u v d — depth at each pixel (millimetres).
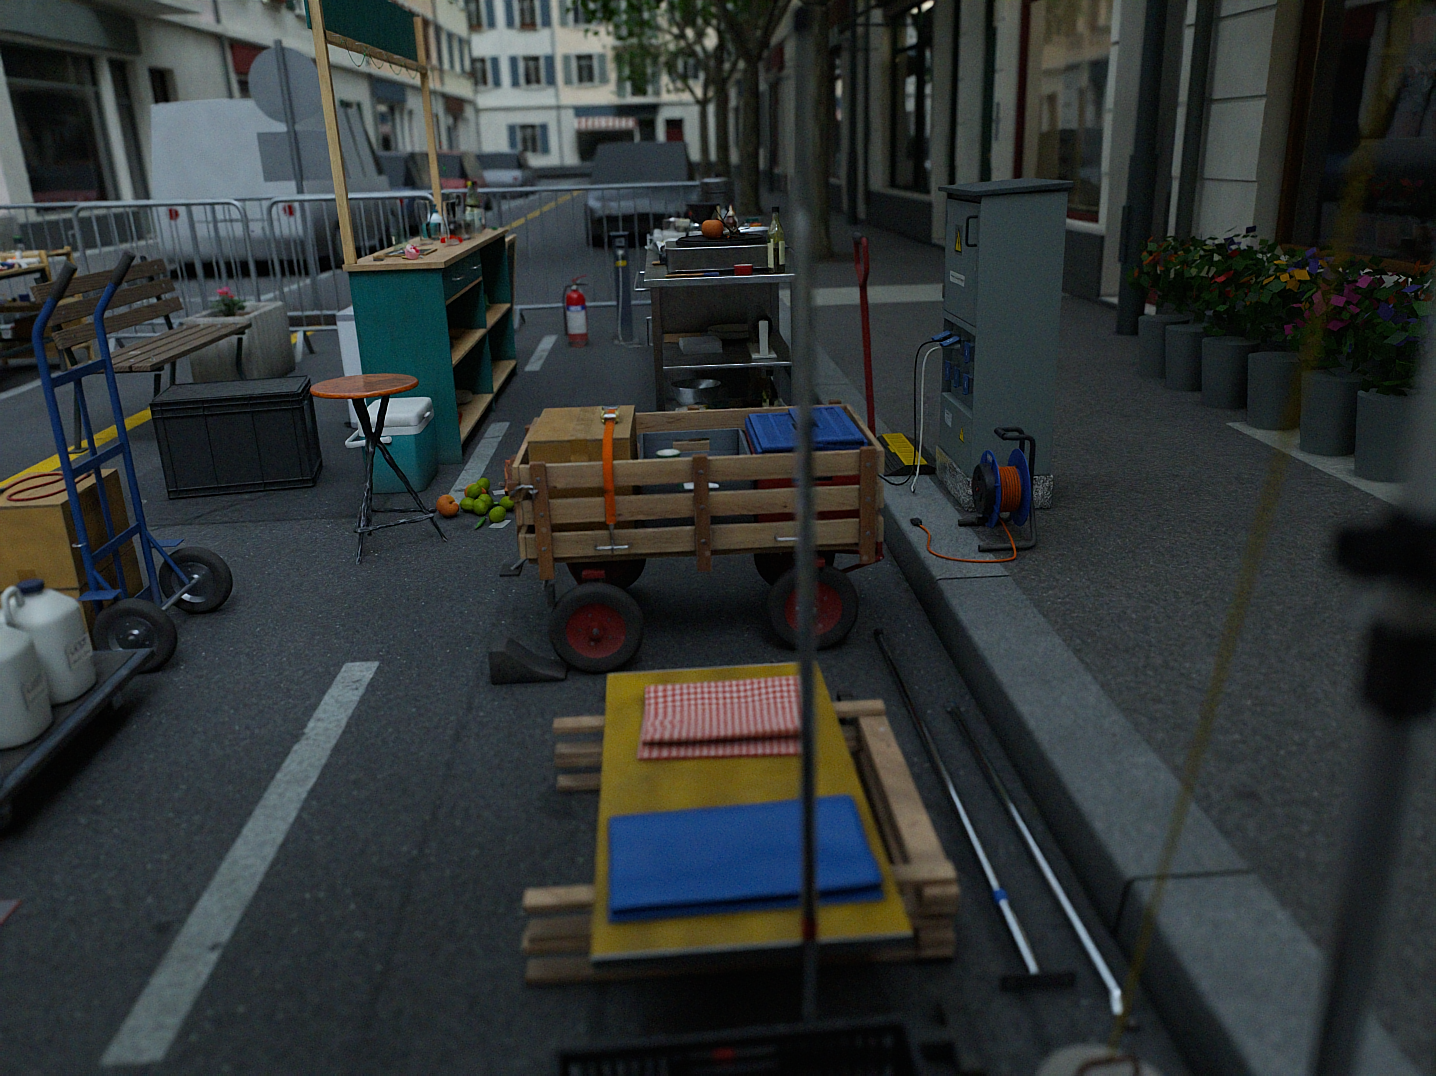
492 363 7218
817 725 2410
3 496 3172
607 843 2025
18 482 3293
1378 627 863
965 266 3847
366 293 5017
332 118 4769
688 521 3097
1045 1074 1531
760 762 2273
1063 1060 1554
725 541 3036
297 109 9505
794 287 1378
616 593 3033
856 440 3057
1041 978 1904
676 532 3020
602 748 2526
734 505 3005
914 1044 1489
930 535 3721
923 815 2157
